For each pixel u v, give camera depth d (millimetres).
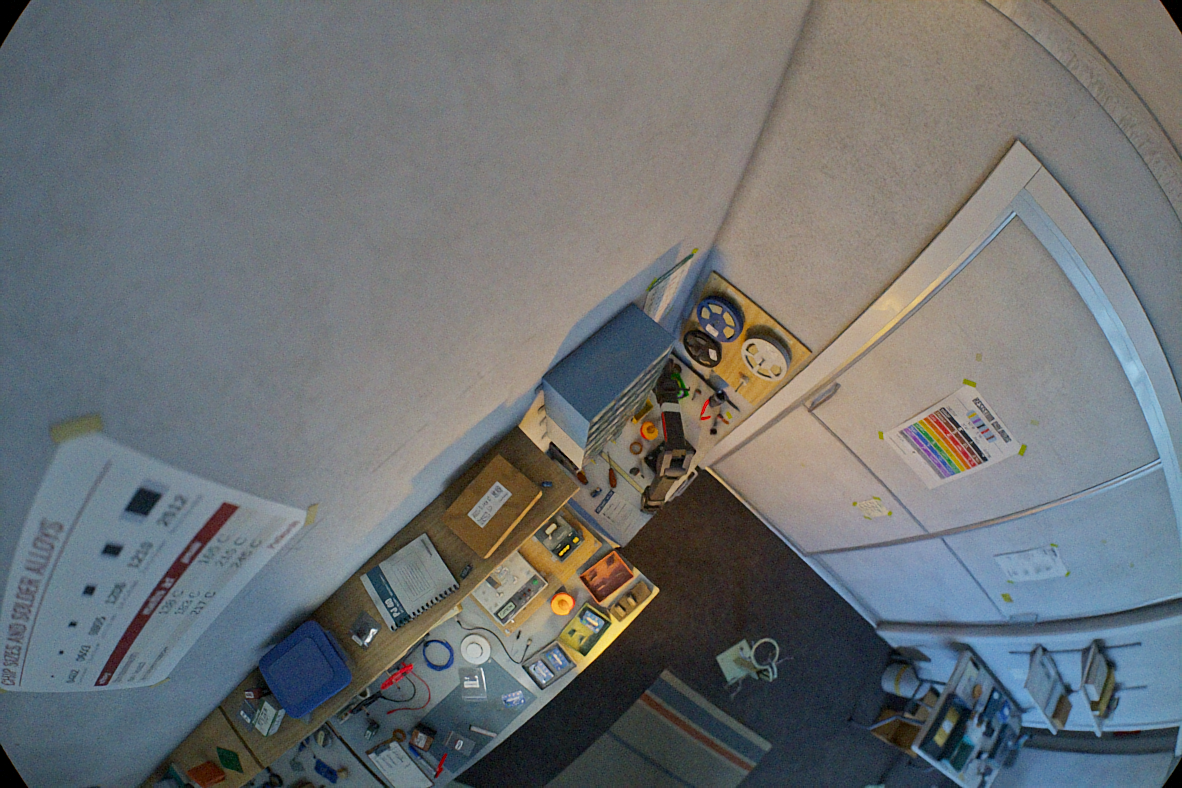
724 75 502
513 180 392
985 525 913
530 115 336
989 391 723
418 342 467
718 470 2244
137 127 86
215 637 427
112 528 186
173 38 68
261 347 278
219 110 128
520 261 515
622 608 1171
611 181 530
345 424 450
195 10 66
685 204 786
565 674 1055
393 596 761
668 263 979
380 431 526
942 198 562
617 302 905
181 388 220
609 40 315
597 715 1687
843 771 1495
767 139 792
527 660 1063
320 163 218
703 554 2097
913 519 1219
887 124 553
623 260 764
